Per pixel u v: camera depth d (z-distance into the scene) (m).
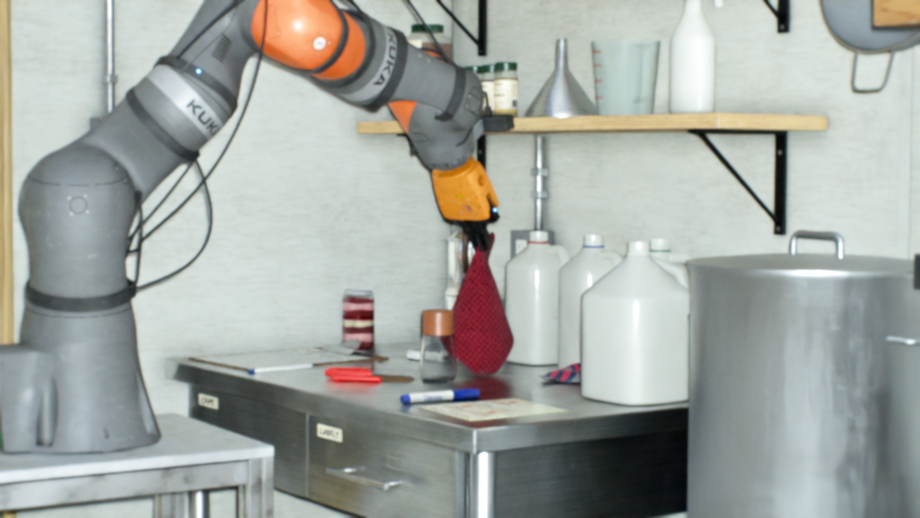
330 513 3.491
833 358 2.262
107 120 2.539
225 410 3.063
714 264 2.361
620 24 3.171
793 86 2.822
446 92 2.772
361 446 2.690
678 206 3.057
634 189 3.152
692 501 2.428
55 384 2.451
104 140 2.540
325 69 2.551
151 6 3.197
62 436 2.433
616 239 3.198
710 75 2.801
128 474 2.393
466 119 2.823
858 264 2.306
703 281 2.380
